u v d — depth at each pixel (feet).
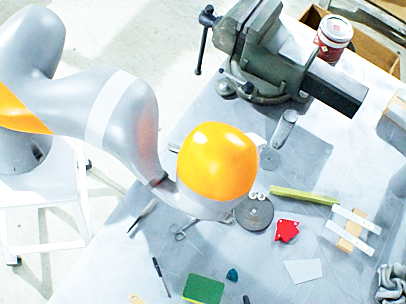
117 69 2.771
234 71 5.011
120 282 4.130
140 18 8.882
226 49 4.952
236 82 5.030
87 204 6.589
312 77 4.670
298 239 4.490
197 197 2.661
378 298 4.304
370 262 4.471
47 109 2.651
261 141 3.371
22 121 2.697
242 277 4.279
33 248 6.231
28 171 4.951
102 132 2.652
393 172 4.914
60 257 6.885
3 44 2.663
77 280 4.087
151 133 2.744
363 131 5.079
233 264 4.320
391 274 4.422
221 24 4.704
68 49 8.414
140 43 8.638
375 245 4.550
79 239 7.037
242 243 4.413
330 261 4.433
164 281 4.182
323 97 4.797
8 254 6.179
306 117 5.062
